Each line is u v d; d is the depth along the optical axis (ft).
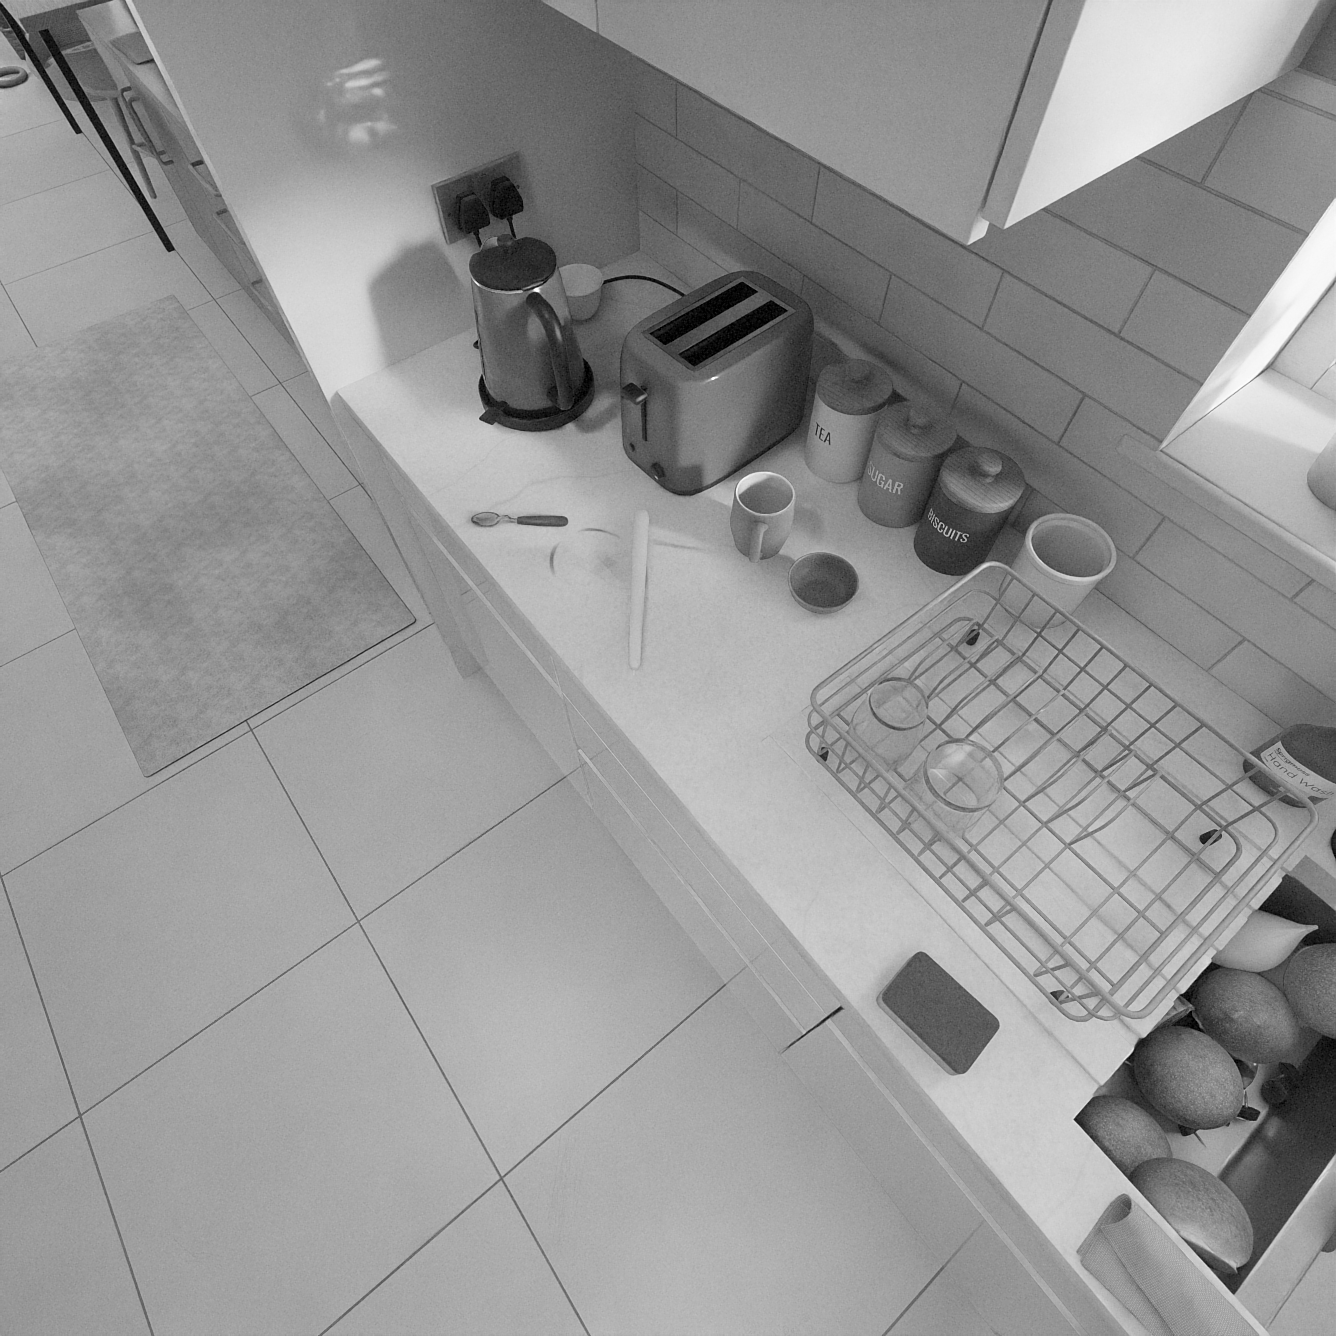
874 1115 3.462
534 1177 4.756
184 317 9.197
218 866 5.787
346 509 7.611
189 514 7.582
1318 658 2.705
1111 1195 2.215
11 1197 4.744
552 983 5.330
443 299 4.073
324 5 2.940
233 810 6.014
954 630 3.216
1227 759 2.901
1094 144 1.595
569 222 4.229
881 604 3.290
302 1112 4.953
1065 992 2.423
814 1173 4.745
